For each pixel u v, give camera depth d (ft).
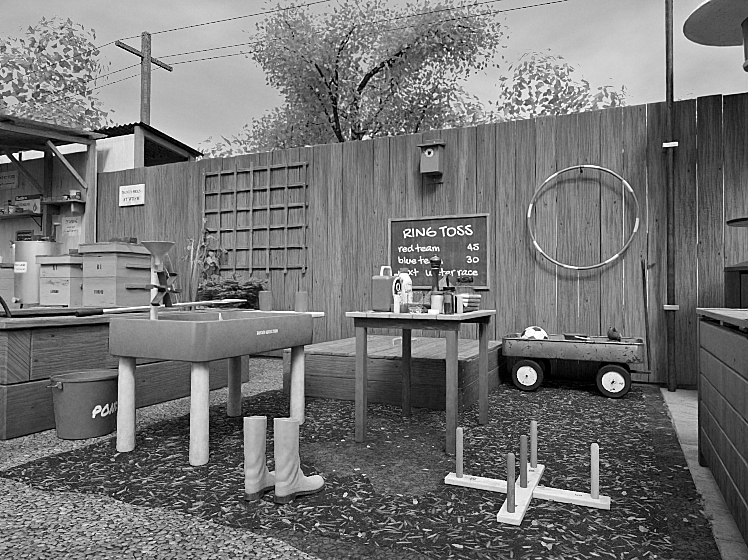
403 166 13.668
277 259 15.233
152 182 17.346
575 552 4.117
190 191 16.657
